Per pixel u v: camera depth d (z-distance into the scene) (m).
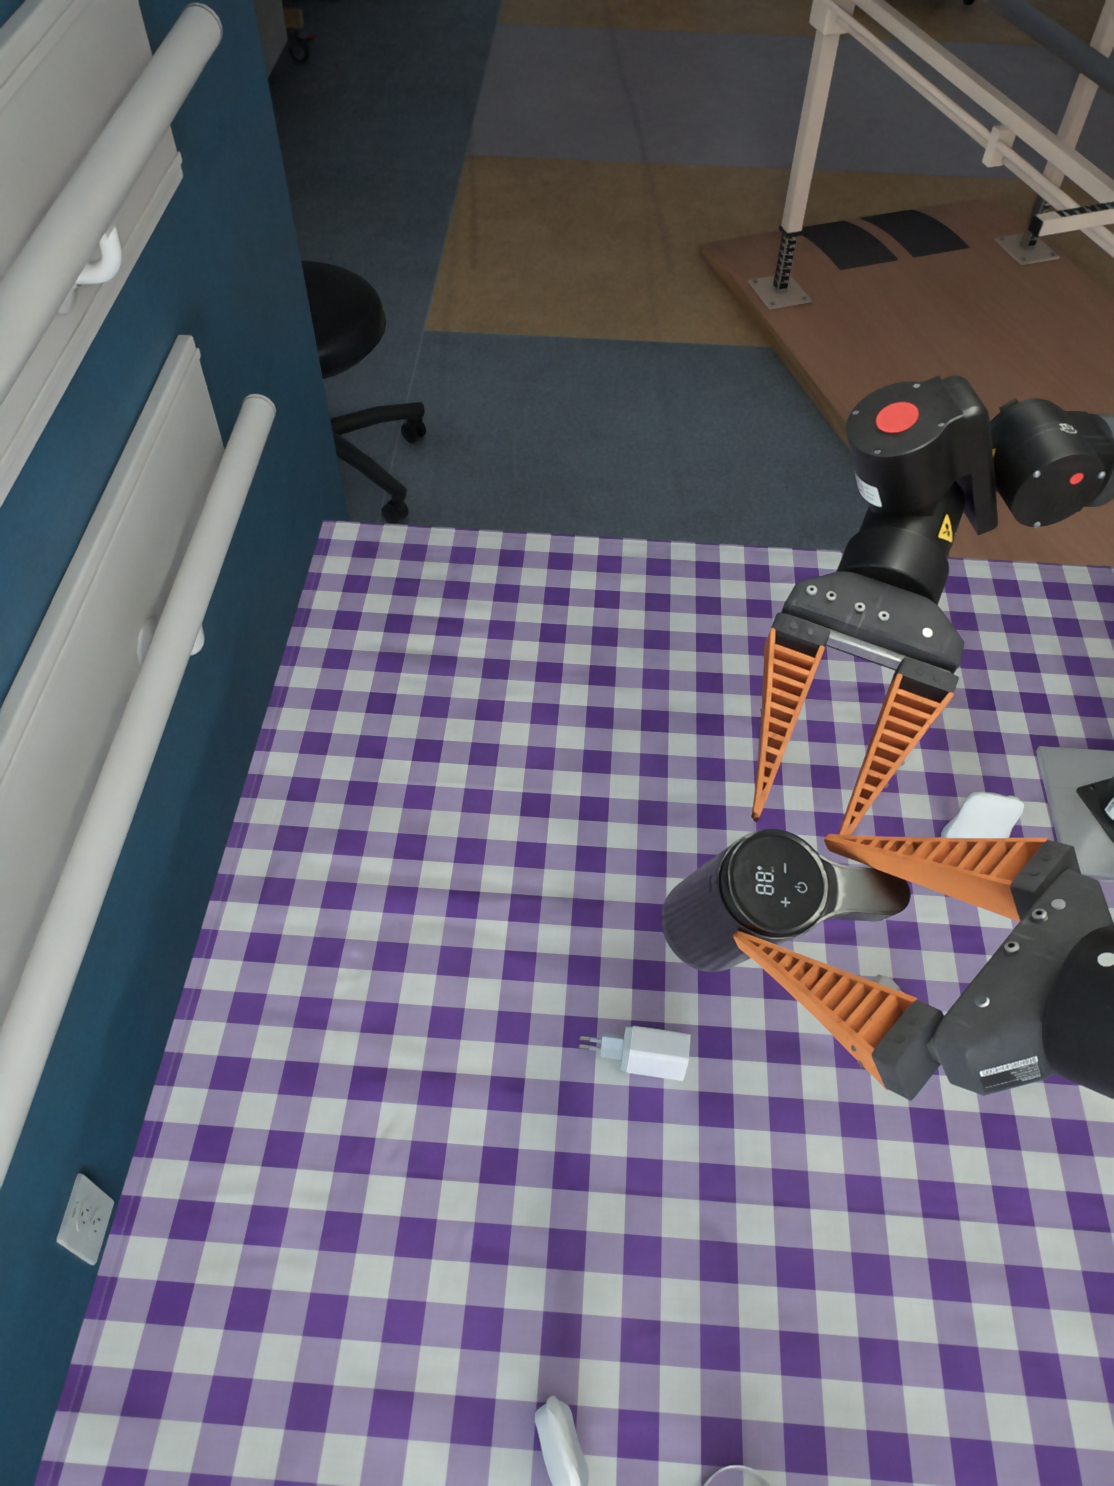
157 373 1.284
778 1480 0.747
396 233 3.280
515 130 3.695
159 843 1.372
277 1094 0.901
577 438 2.706
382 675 1.175
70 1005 1.155
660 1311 0.808
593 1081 0.911
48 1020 0.899
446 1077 0.911
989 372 2.814
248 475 1.321
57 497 1.065
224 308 1.494
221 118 1.444
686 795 1.087
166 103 1.025
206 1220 0.841
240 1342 0.792
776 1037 0.937
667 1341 0.796
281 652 1.861
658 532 2.504
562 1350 0.792
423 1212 0.847
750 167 3.563
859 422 0.632
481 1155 0.874
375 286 3.104
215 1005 0.946
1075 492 0.655
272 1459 0.750
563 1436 0.687
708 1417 0.768
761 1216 0.849
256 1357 0.786
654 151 3.620
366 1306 0.807
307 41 4.102
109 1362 0.783
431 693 1.161
